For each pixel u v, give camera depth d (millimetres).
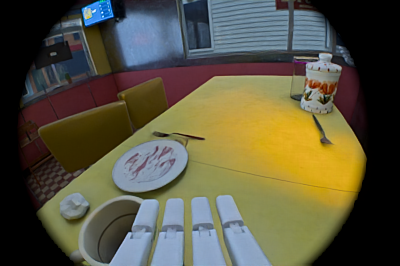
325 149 345
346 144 345
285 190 271
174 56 2317
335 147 344
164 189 313
